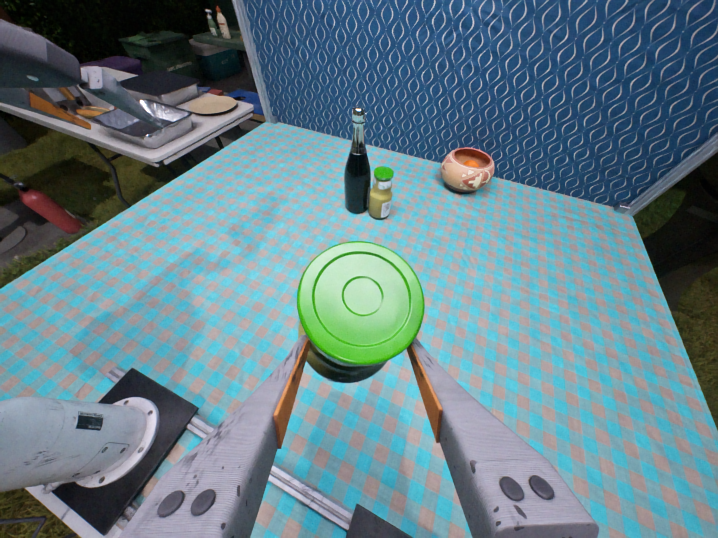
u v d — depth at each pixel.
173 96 1.152
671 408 0.491
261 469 0.063
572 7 0.593
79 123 0.275
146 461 0.391
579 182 0.868
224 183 0.882
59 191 1.817
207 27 3.650
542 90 0.726
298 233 0.745
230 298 0.602
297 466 0.415
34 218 1.680
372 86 0.905
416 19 0.721
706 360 1.213
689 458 0.442
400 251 0.717
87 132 0.999
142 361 0.506
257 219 0.775
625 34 0.592
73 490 0.368
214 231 0.737
